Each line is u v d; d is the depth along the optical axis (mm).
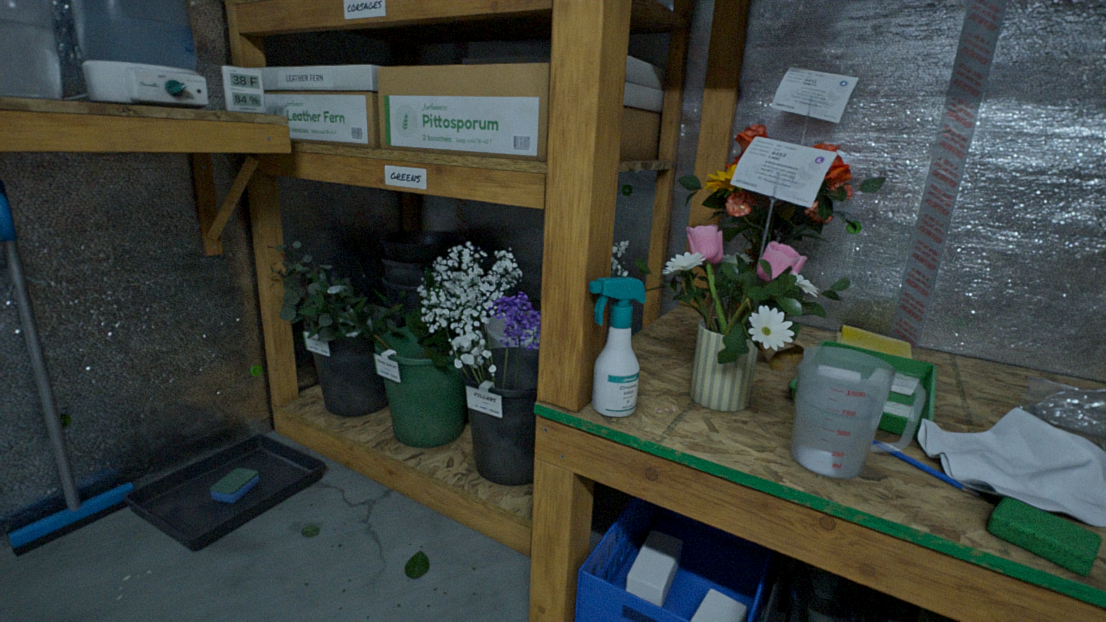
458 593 1121
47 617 1019
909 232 1215
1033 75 1055
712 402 900
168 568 1145
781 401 947
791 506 721
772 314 730
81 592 1076
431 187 1125
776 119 1300
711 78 1313
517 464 1283
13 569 1122
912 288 1234
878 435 850
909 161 1186
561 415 873
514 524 1225
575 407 867
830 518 698
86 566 1139
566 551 947
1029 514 632
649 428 834
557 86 757
